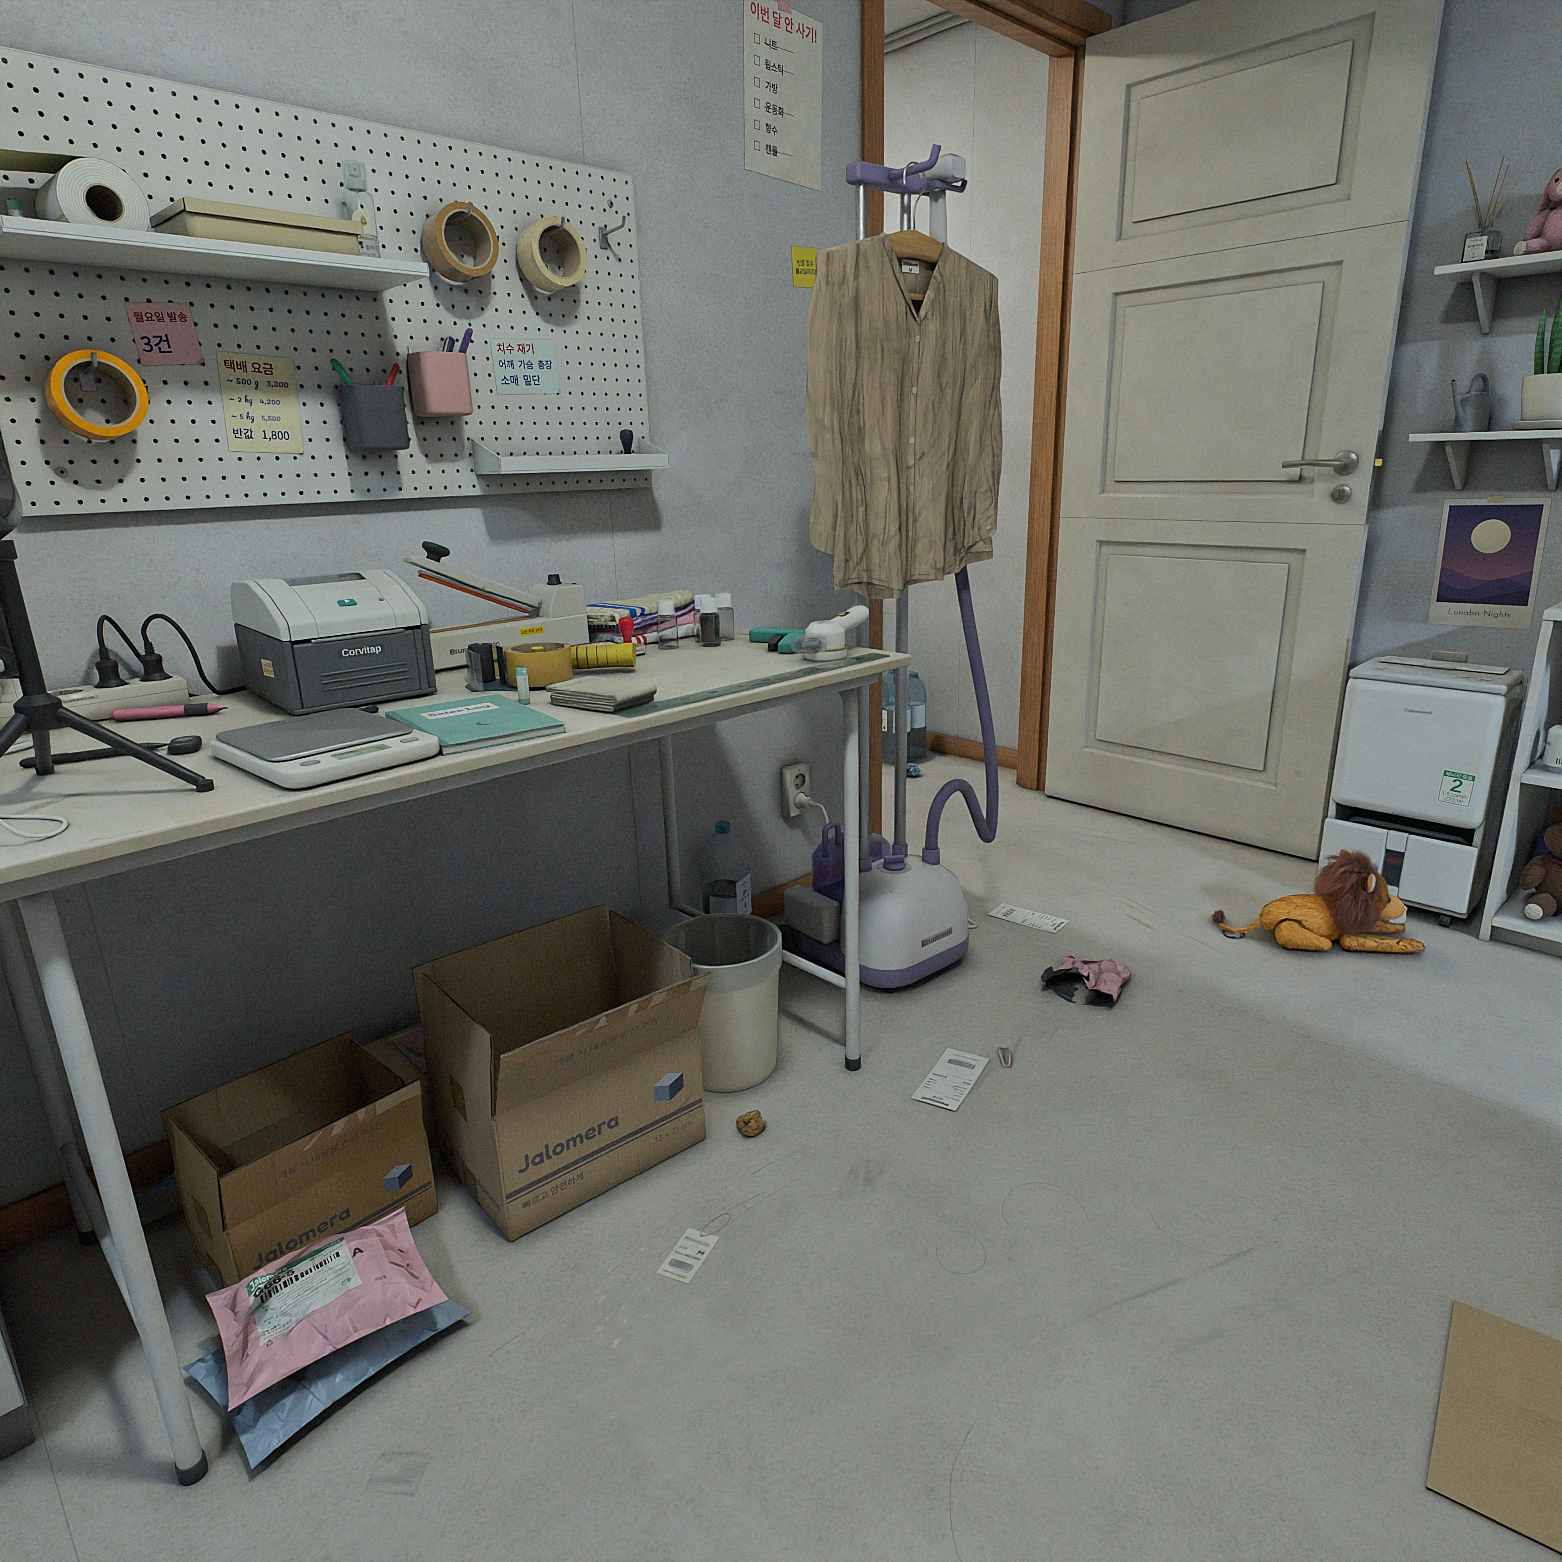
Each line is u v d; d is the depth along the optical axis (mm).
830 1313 1289
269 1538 1035
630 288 1799
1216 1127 1622
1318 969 2101
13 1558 1022
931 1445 1114
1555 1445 1091
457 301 1591
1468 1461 1076
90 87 1231
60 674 1345
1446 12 2205
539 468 1654
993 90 2986
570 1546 1020
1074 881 2561
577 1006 1705
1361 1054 1805
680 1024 1524
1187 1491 1057
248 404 1417
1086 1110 1672
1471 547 2395
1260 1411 1143
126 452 1330
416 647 1377
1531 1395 1149
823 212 2099
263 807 967
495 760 1129
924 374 1811
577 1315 1296
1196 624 2716
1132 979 2081
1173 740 2839
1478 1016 1915
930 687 3675
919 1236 1412
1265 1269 1340
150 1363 1041
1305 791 2607
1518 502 2311
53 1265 1400
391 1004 1776
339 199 1446
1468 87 2208
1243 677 2658
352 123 1438
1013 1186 1503
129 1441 1142
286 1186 1293
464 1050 1407
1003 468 3252
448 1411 1169
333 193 1439
